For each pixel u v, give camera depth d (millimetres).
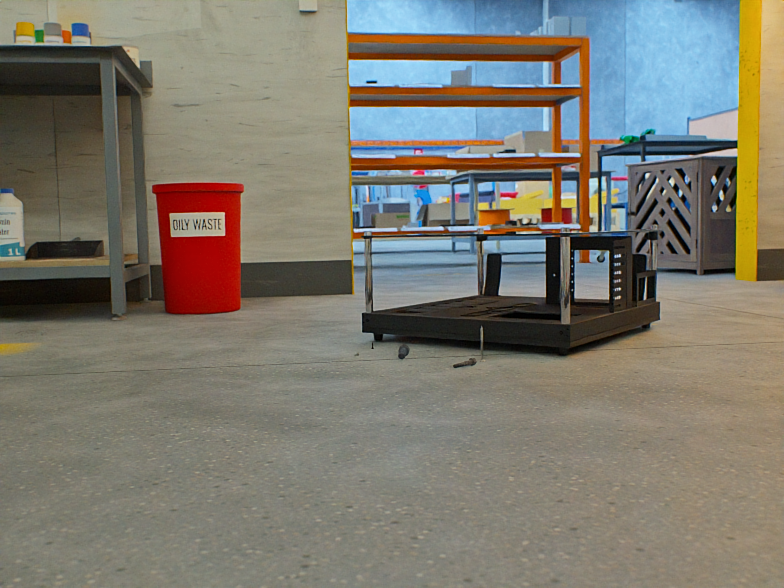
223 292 2880
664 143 5239
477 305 2213
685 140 5237
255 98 3453
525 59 6398
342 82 3501
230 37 3418
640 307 2103
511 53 6346
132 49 3193
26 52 2621
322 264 3553
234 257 2914
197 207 2808
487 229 5822
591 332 1850
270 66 3452
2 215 2717
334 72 3493
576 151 8232
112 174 2691
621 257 2016
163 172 3422
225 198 2855
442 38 5715
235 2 3409
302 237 3530
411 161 5753
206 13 3396
